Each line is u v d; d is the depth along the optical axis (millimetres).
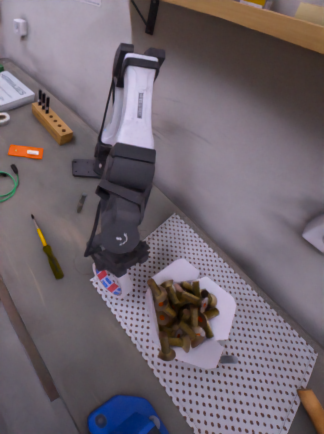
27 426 577
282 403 169
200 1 268
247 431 160
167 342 250
